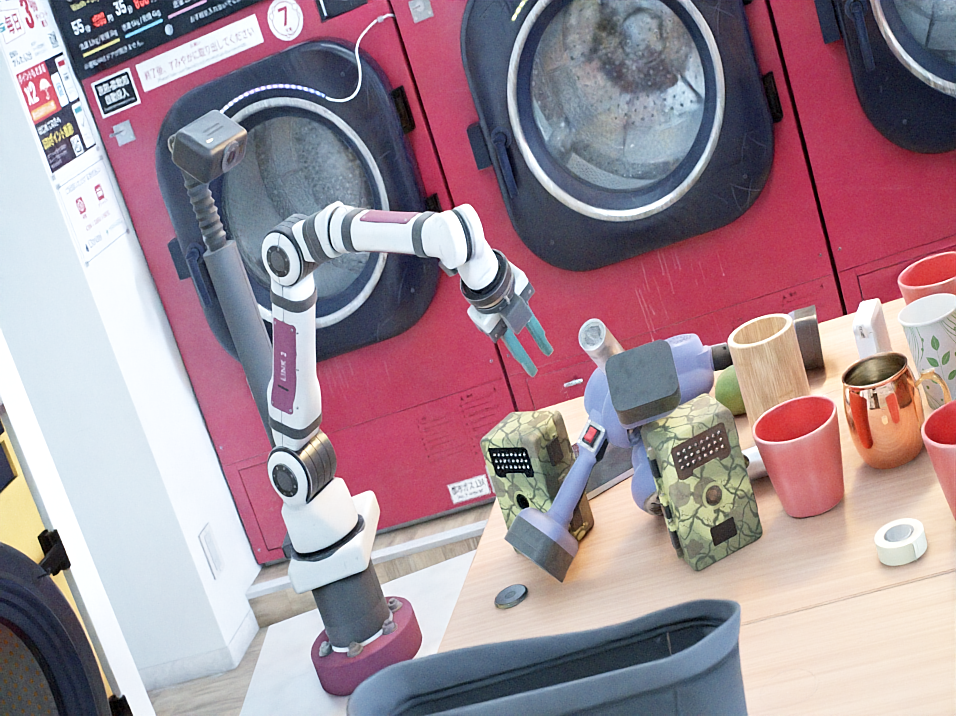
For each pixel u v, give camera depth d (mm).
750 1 3361
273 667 2292
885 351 1882
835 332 2157
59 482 2965
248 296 2133
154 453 3816
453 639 1789
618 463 2029
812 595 1555
